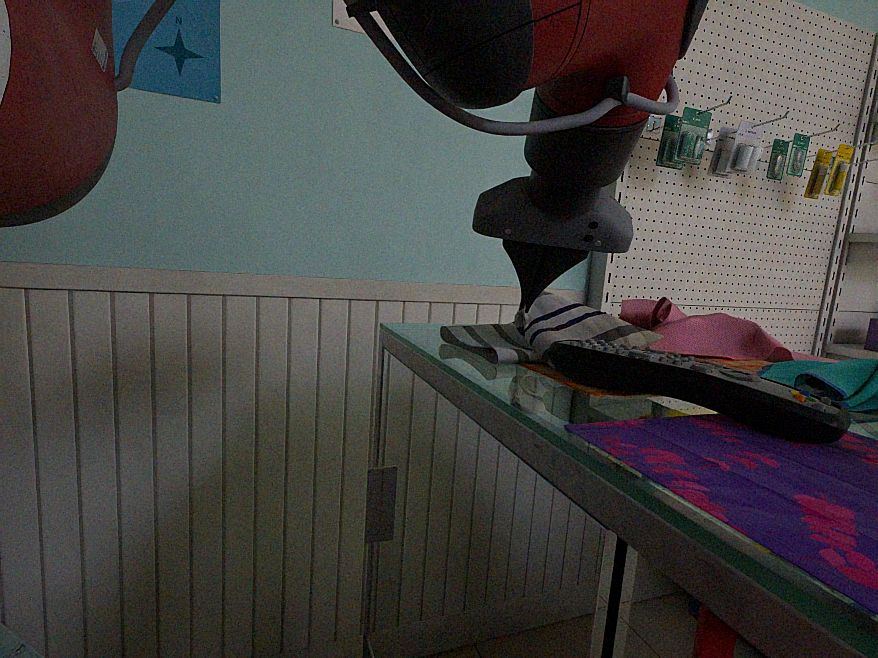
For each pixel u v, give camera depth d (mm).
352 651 1191
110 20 291
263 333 990
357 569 1161
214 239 927
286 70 923
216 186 913
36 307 846
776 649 174
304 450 1063
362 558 1161
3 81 176
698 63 1207
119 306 891
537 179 381
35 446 881
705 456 278
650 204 1228
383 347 709
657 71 287
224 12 871
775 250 1424
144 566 984
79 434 902
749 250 1385
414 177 1048
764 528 203
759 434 326
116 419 921
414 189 1053
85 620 962
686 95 1211
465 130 1072
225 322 961
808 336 1547
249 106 911
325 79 950
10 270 818
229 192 923
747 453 289
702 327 658
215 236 927
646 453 277
